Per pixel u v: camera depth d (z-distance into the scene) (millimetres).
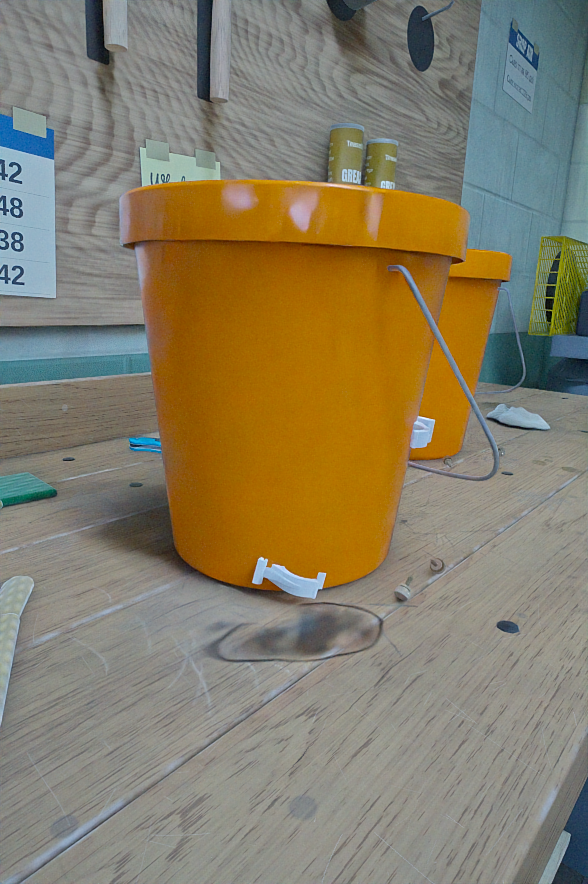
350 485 417
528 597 449
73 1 718
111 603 414
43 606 407
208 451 412
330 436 397
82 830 242
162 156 849
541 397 1420
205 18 864
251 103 960
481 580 473
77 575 452
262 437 394
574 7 1971
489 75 1605
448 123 1447
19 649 360
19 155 701
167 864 228
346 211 340
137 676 338
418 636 390
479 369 821
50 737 290
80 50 735
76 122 748
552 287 1719
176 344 401
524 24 1710
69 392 787
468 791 269
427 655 370
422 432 430
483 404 1287
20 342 765
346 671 351
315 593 416
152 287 406
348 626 398
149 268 404
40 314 758
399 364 405
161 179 855
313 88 1064
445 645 382
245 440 398
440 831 248
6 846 233
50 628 381
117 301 840
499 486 717
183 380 406
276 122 1010
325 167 1128
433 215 368
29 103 701
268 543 422
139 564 474
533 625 410
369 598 437
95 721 302
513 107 1756
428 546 534
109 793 259
